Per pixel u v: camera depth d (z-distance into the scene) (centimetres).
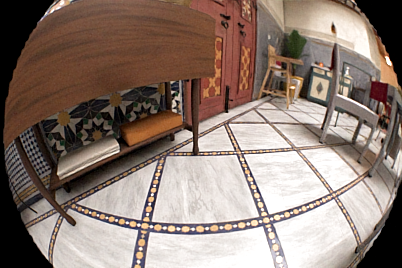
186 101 97.4
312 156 74.2
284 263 24.1
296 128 113.9
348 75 167.3
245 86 162.1
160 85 76.6
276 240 32.9
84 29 16.1
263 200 49.5
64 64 16.4
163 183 58.1
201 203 49.6
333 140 93.3
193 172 65.5
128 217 40.4
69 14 9.6
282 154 77.9
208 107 122.3
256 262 27.0
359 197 34.6
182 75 45.8
